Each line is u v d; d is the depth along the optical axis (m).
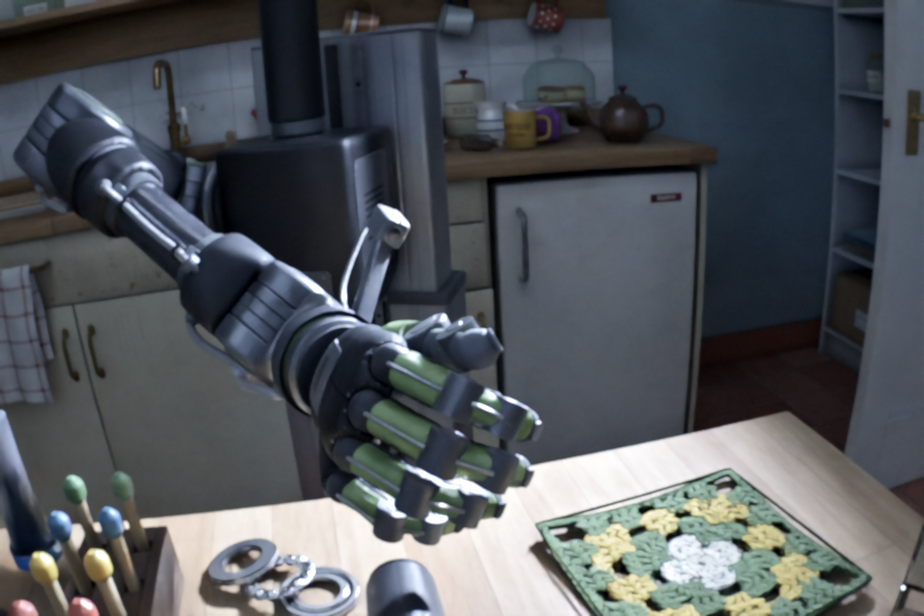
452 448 0.286
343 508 0.480
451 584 0.402
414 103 0.856
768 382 2.442
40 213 1.454
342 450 0.314
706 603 0.359
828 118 2.383
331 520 0.467
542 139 1.690
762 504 0.436
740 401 2.330
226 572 0.401
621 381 1.826
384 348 0.313
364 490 0.322
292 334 0.396
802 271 2.571
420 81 0.845
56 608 0.290
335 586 0.403
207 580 0.407
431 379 0.298
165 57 1.858
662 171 1.685
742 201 2.414
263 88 0.891
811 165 2.430
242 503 1.706
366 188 0.772
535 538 0.438
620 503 0.466
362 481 0.325
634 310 1.766
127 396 1.554
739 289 2.529
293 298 0.446
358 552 0.434
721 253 2.463
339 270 0.761
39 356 1.420
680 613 0.354
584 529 0.432
